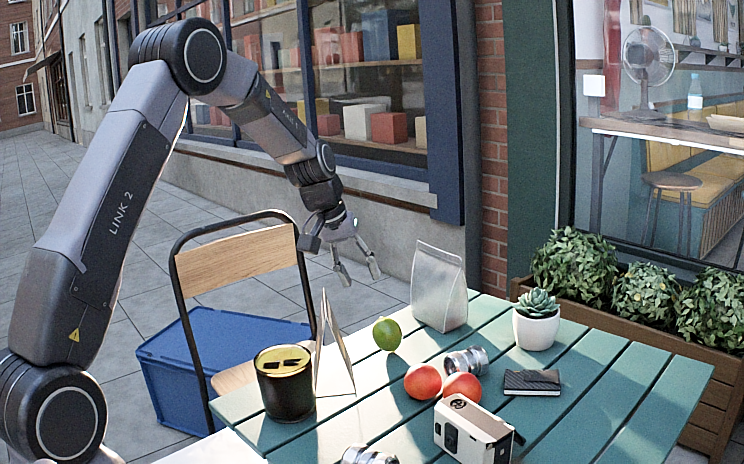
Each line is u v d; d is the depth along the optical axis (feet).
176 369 5.494
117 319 8.855
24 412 1.064
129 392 6.666
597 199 7.023
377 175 9.969
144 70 1.507
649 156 8.922
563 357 2.778
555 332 2.836
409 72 11.193
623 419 2.206
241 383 4.284
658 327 5.156
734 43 13.580
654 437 2.044
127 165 1.397
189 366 5.390
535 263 6.258
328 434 2.341
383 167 9.968
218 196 15.985
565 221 6.847
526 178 7.108
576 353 2.799
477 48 7.133
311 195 2.469
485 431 1.992
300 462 2.162
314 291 9.603
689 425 4.638
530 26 6.341
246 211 14.536
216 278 4.439
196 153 16.934
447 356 2.648
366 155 13.150
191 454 2.648
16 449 1.092
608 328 5.279
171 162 19.182
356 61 10.532
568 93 6.278
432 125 8.058
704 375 2.400
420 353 2.970
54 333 1.188
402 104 11.644
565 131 6.478
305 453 2.219
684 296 4.674
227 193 15.335
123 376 7.056
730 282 4.353
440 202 8.371
